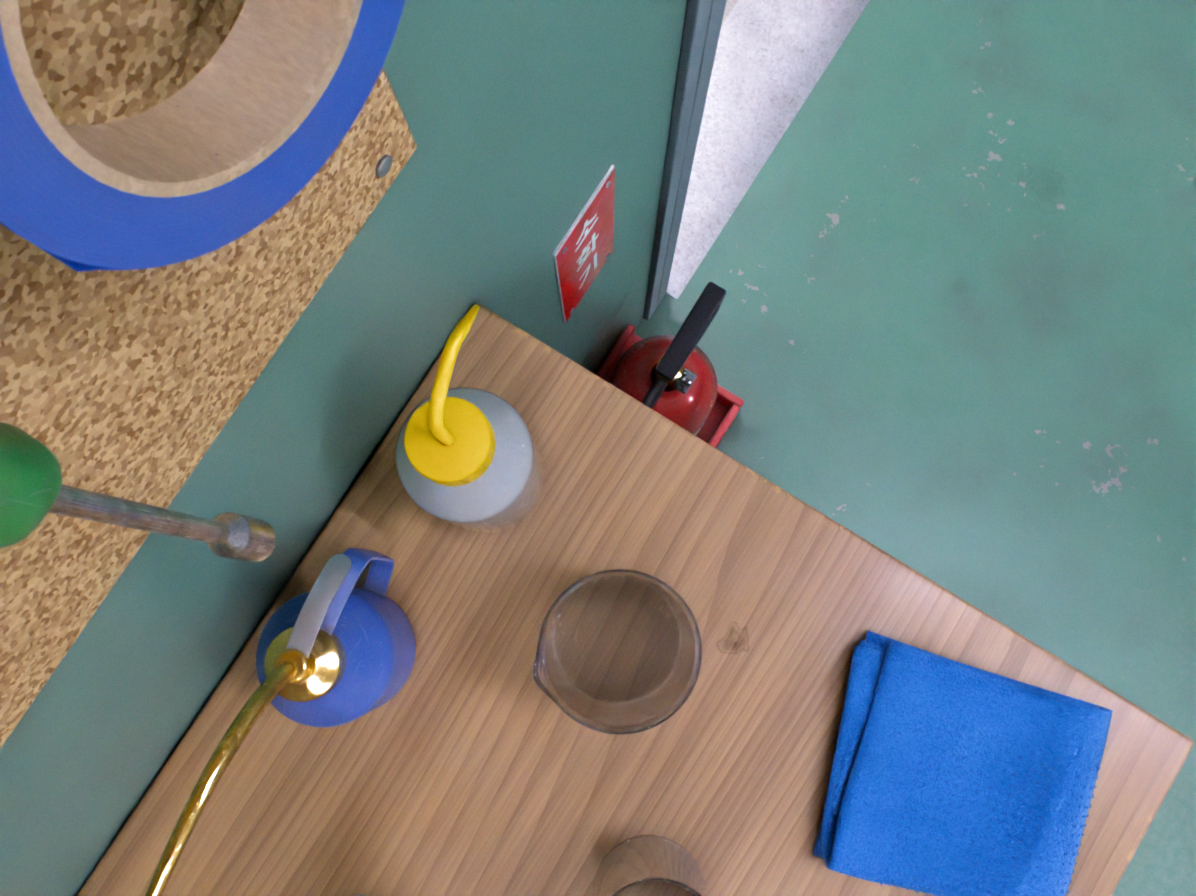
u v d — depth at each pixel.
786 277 1.556
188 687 0.575
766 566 0.623
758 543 0.625
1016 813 0.584
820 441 1.521
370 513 0.629
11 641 0.338
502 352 0.642
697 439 0.634
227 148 0.200
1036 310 1.546
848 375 1.534
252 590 0.580
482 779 0.607
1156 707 1.465
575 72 0.574
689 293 1.553
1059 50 1.602
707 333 1.545
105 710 0.482
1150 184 1.571
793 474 1.515
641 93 0.740
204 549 0.479
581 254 0.858
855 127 1.587
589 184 0.755
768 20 1.607
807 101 1.594
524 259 0.708
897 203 1.570
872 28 1.610
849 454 1.518
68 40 0.214
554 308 0.899
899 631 0.617
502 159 0.546
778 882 0.598
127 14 0.225
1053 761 0.580
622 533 0.626
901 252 1.560
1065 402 1.526
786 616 0.619
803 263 1.558
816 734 0.609
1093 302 1.547
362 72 0.217
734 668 0.614
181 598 0.488
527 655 0.617
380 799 0.606
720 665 0.614
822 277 1.555
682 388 1.129
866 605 0.619
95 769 0.515
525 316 0.813
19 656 0.349
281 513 0.549
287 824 0.605
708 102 1.590
